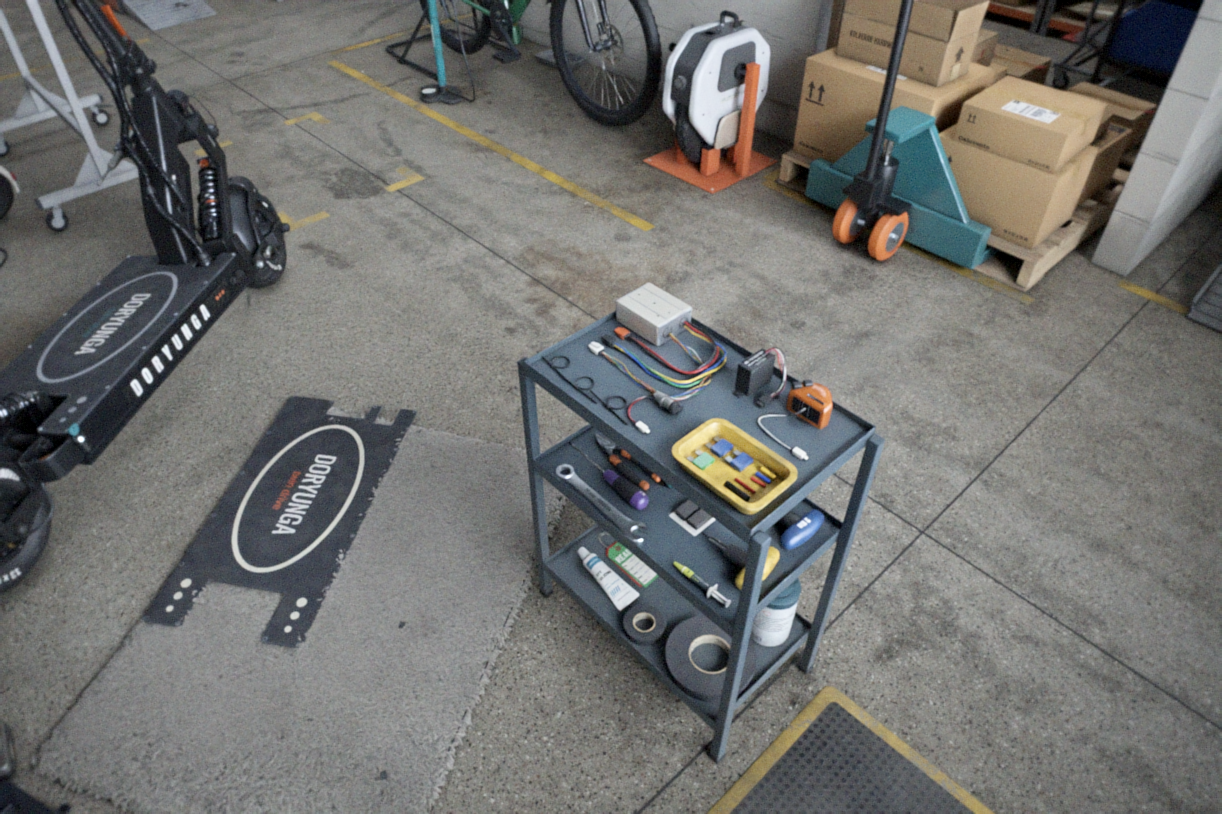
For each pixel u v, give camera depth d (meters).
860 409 2.229
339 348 2.446
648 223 2.965
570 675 1.654
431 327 2.518
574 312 2.568
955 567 1.839
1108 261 2.713
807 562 1.327
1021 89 2.612
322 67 4.164
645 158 3.352
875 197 2.602
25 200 3.165
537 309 2.582
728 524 1.109
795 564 1.329
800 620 1.606
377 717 1.571
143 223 3.013
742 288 2.658
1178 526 1.916
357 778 1.484
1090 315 2.540
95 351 1.990
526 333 2.491
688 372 1.321
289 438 2.140
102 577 1.836
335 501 1.978
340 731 1.551
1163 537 1.893
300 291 2.670
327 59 4.249
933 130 2.572
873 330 2.489
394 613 1.745
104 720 1.565
